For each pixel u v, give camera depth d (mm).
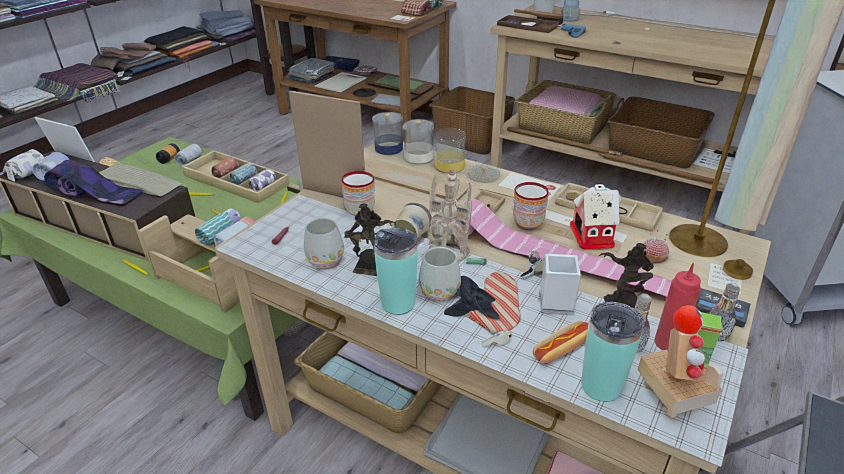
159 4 3943
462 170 1827
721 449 1009
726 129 3090
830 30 1140
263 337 1671
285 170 3384
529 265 1388
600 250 1481
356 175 1611
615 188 3190
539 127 3157
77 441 1903
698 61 2472
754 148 1309
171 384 2095
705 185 2748
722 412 1072
